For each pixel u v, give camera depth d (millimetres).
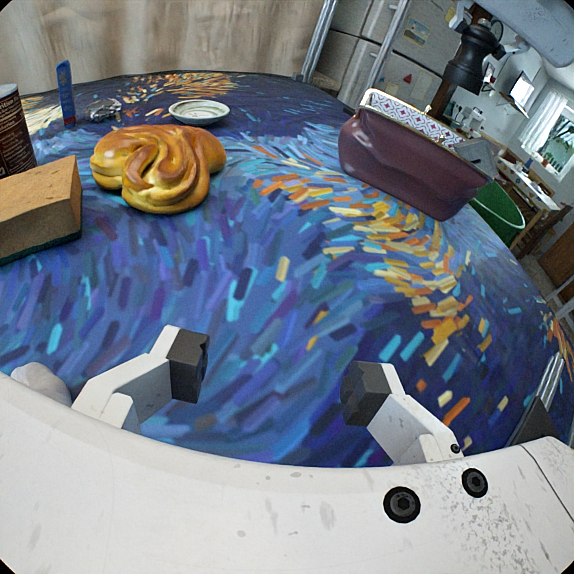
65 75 233
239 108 442
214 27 511
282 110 483
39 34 289
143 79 505
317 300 220
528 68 1639
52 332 143
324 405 170
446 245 329
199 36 520
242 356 177
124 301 176
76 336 149
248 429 149
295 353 188
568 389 236
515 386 217
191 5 433
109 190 237
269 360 180
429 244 316
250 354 179
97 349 150
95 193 230
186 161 227
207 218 244
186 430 139
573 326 1626
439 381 201
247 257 228
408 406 73
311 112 518
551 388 204
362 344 205
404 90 960
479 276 312
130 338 162
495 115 2181
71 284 169
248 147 346
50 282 163
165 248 212
